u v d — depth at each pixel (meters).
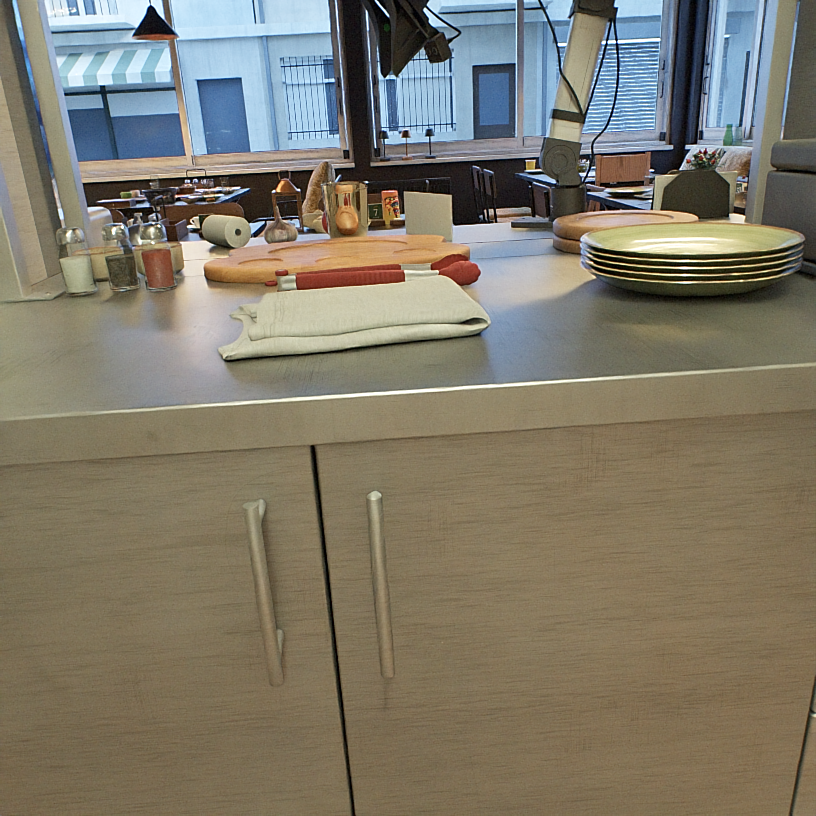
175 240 2.825
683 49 5.689
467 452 0.579
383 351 0.634
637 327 0.663
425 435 0.550
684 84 5.781
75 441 0.536
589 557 0.621
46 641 0.621
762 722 0.700
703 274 0.701
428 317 0.653
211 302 0.862
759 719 0.699
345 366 0.599
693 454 0.591
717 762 0.716
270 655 0.586
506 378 0.549
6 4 1.018
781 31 1.094
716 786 0.728
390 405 0.539
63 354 0.679
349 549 0.605
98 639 0.624
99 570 0.599
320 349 0.633
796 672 0.680
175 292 0.931
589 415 0.551
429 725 0.679
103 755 0.670
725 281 0.701
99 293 0.951
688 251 0.819
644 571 0.630
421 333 0.647
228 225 1.256
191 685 0.647
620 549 0.620
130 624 0.620
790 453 0.596
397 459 0.578
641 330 0.653
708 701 0.687
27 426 0.530
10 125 1.005
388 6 1.148
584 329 0.666
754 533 0.622
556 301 0.776
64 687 0.640
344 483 0.583
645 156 4.292
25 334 0.760
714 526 0.617
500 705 0.675
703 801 0.735
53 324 0.797
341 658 0.645
